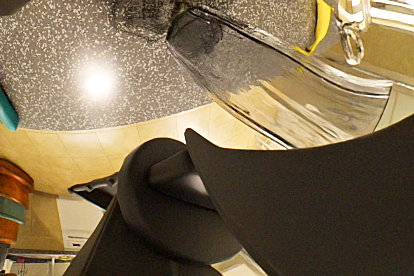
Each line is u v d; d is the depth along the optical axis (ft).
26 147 1.983
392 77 3.023
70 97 0.507
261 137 6.793
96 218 1.868
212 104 4.813
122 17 0.588
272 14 0.979
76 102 0.520
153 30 0.652
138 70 0.640
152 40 0.655
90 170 3.034
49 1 0.451
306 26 1.216
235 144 5.862
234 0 0.823
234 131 5.622
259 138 6.720
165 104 0.720
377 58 3.607
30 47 0.421
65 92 0.497
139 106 0.658
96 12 0.540
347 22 0.452
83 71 0.532
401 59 2.881
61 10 0.476
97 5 0.539
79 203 2.219
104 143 3.278
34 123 0.410
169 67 0.706
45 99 0.450
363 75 3.750
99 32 0.552
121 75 0.608
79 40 0.518
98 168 3.172
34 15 0.426
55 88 0.475
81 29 0.519
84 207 2.143
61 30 0.482
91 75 0.548
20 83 0.392
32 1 0.418
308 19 1.217
